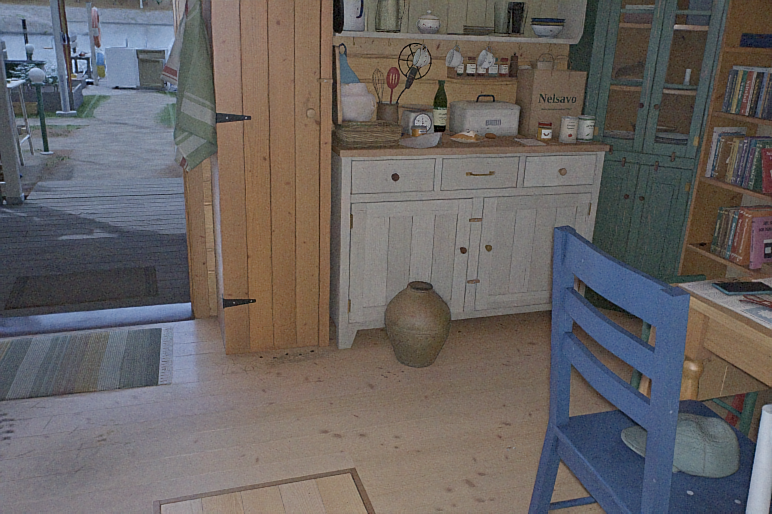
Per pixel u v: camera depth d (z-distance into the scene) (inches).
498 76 128.55
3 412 94.24
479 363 113.30
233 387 102.95
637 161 126.89
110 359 109.35
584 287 128.37
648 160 125.96
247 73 98.32
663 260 129.86
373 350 116.34
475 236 117.36
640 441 60.53
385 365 111.40
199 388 102.29
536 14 127.37
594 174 120.91
